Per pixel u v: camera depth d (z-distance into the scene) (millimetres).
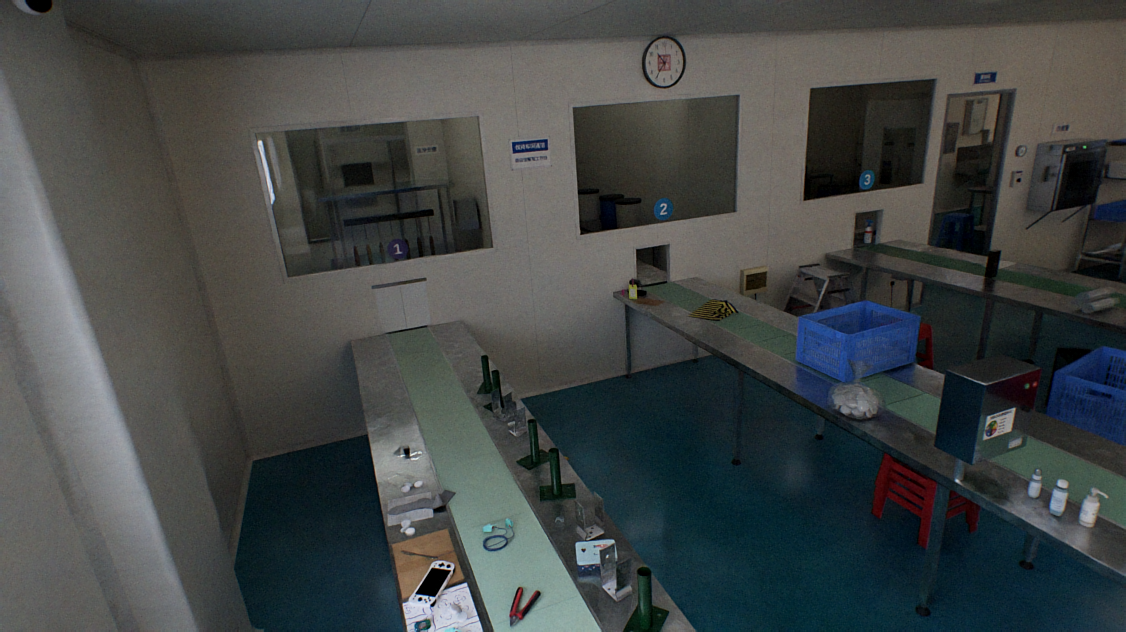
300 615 3041
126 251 2201
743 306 4615
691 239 5343
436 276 4629
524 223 4756
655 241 5220
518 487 2604
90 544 1921
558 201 4803
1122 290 4362
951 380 2335
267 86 3883
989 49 5929
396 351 4231
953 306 6495
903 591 2915
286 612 3066
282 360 4404
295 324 4364
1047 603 2790
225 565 2676
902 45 5548
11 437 1626
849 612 2821
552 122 4605
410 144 7353
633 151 7543
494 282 4808
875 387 3236
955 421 2351
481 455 2869
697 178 6361
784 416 4557
